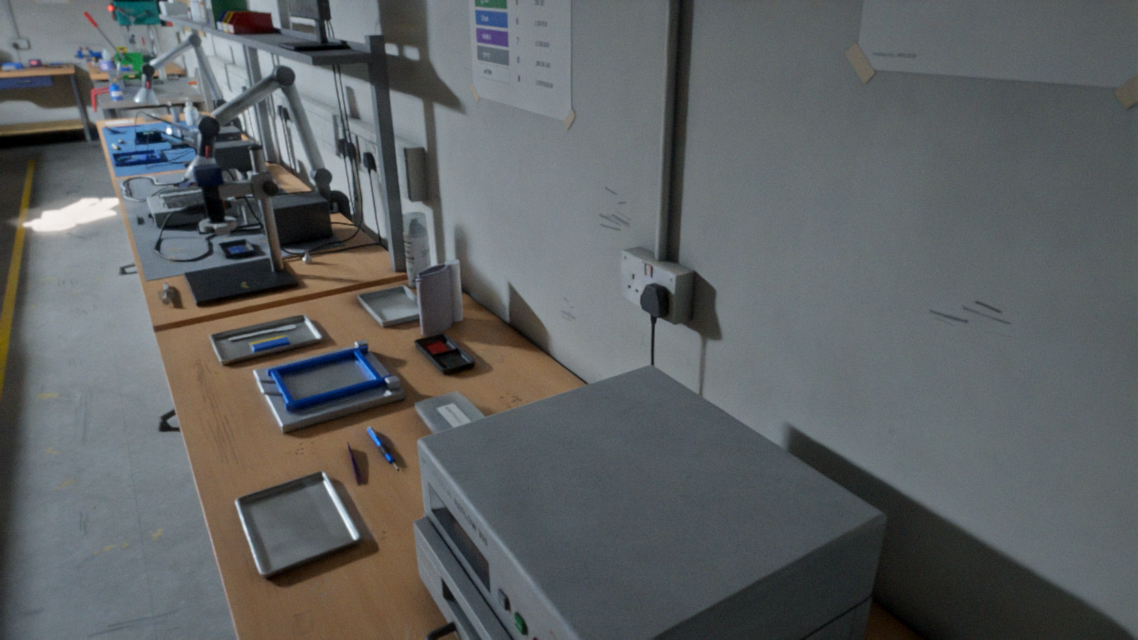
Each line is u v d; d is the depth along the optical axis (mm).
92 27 8078
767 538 766
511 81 1537
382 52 1909
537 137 1500
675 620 668
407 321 1827
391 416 1431
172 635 1957
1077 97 664
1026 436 775
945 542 890
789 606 750
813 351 1000
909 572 947
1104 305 684
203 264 2214
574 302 1525
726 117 1038
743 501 820
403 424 1404
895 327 881
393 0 1986
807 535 769
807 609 773
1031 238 725
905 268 852
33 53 7890
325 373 1549
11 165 7143
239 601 1004
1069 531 759
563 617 674
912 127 805
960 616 896
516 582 742
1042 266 722
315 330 1758
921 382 868
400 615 980
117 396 3100
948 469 864
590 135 1336
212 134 2419
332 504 1185
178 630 1972
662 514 801
